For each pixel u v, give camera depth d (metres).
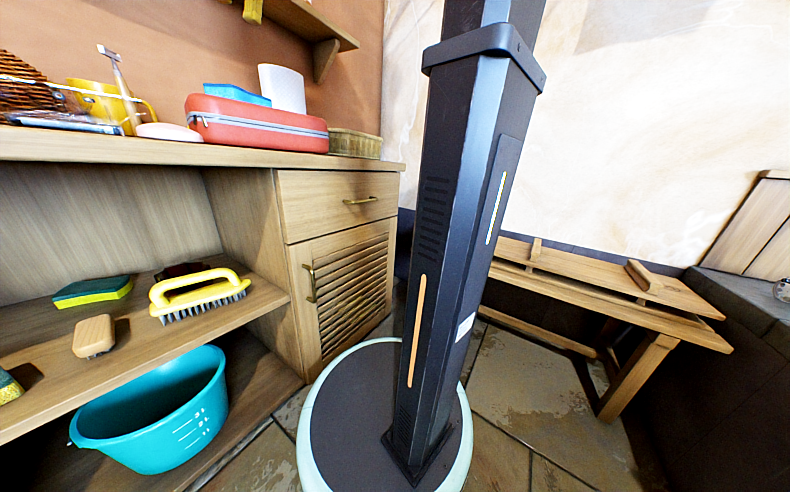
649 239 0.760
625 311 0.599
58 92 0.281
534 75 0.195
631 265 0.704
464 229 0.215
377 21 0.992
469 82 0.169
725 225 0.662
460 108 0.179
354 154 0.634
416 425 0.349
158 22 0.489
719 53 0.582
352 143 0.613
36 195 0.416
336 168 0.507
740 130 0.599
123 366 0.330
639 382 0.622
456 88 0.177
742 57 0.566
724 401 0.513
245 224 0.550
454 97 0.180
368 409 0.499
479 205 0.208
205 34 0.555
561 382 0.831
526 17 0.180
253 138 0.414
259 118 0.411
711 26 0.576
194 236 0.634
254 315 0.469
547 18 0.734
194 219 0.624
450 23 0.179
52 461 0.450
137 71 0.484
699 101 0.621
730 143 0.614
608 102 0.716
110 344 0.340
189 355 0.547
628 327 0.868
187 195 0.597
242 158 0.344
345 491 0.374
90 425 0.402
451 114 0.186
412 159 1.155
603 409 0.696
